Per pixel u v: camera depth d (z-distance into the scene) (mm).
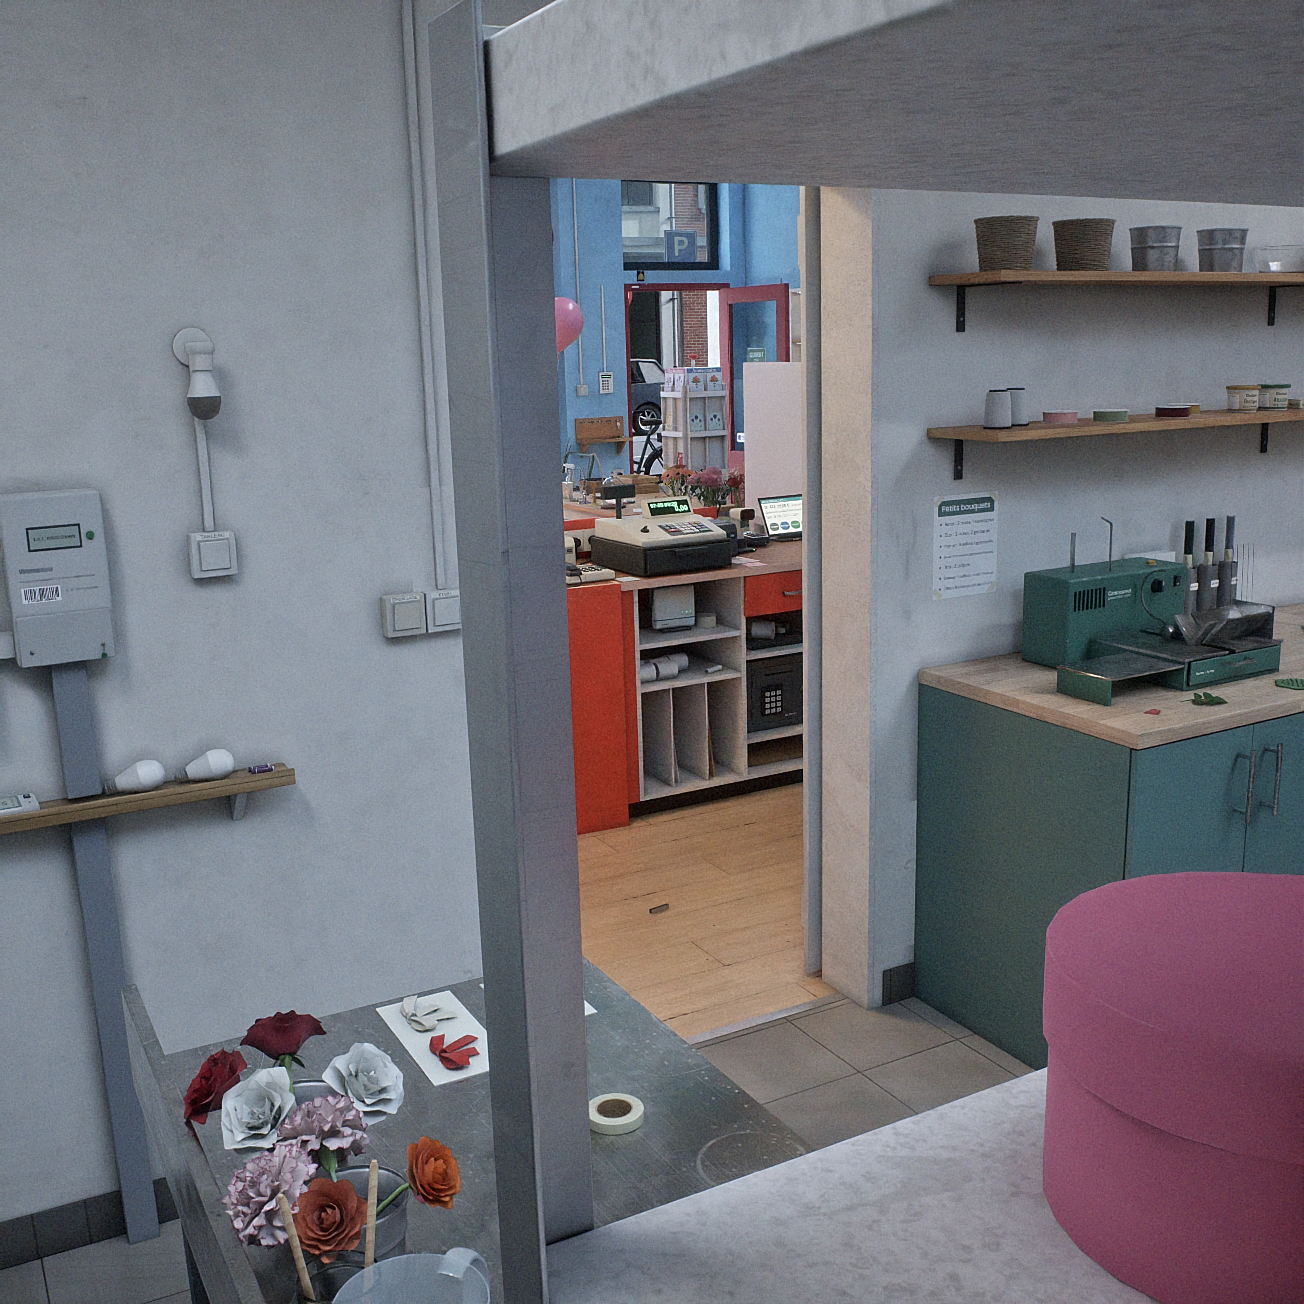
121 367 2470
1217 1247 414
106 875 2570
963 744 3367
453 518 2824
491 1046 445
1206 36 227
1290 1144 395
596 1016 1728
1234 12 210
